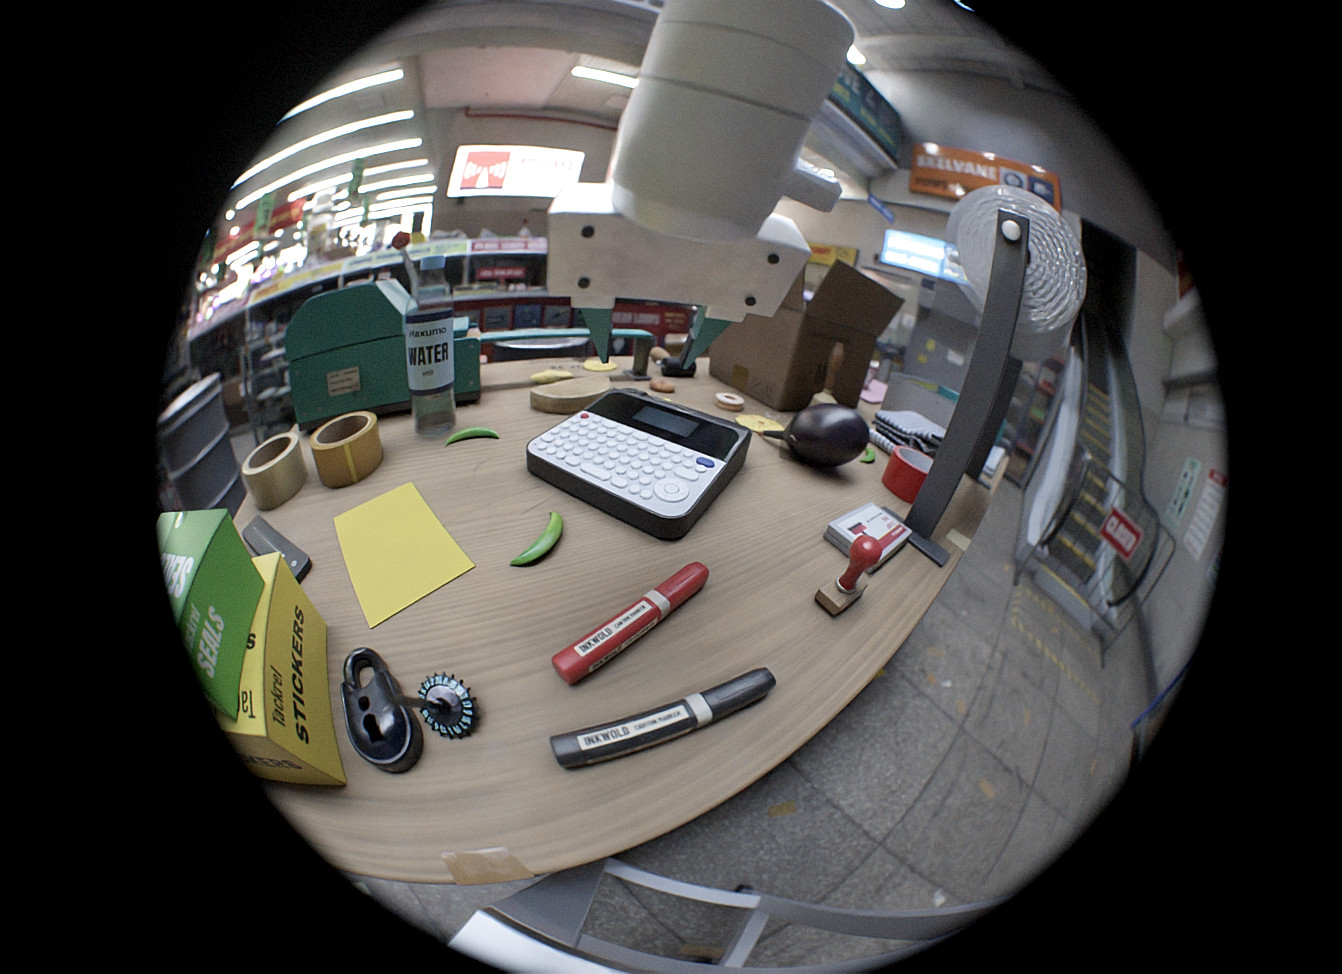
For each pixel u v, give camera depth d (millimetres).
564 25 1185
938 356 4942
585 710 152
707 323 204
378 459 281
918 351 5246
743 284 162
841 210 6059
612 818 99
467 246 2210
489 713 132
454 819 68
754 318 648
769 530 327
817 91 59
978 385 266
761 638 217
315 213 3118
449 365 334
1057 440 2355
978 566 1686
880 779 645
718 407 607
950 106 2549
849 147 4126
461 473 311
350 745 69
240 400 1039
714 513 336
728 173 89
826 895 297
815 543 319
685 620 222
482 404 464
